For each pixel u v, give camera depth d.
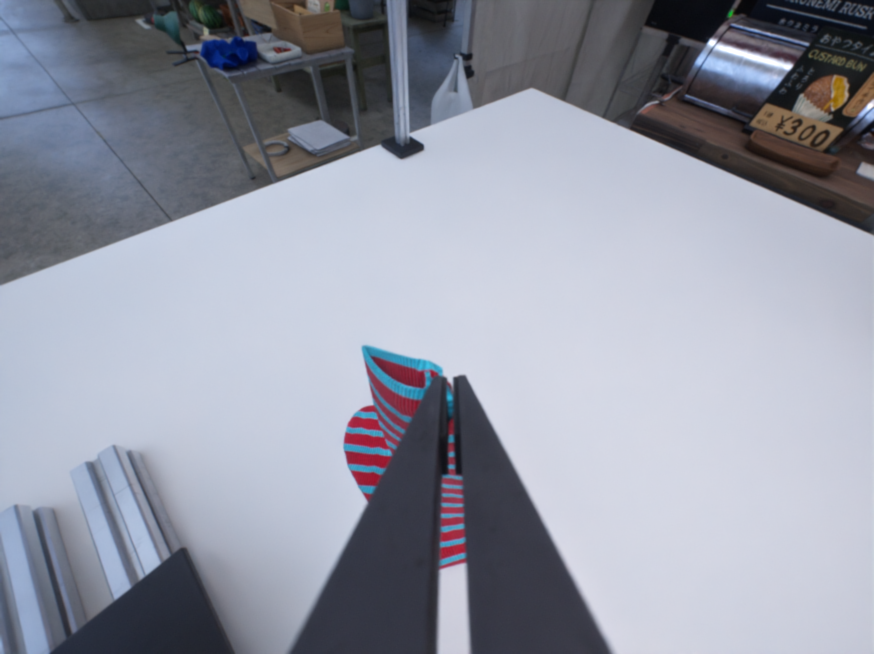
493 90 1.595
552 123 0.743
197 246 0.436
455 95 1.313
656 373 0.376
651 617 0.248
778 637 0.247
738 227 0.560
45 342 0.340
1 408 0.299
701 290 0.462
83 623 0.220
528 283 0.443
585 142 0.701
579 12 1.714
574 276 0.458
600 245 0.503
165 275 0.403
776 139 0.889
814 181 0.816
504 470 0.073
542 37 1.617
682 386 0.368
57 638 0.201
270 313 0.382
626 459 0.316
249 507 0.269
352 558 0.055
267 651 0.222
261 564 0.249
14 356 0.328
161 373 0.330
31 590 0.209
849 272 0.511
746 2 1.924
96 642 0.194
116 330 0.354
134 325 0.359
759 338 0.418
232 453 0.292
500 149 0.654
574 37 1.819
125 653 0.192
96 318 0.361
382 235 0.477
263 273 0.417
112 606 0.203
